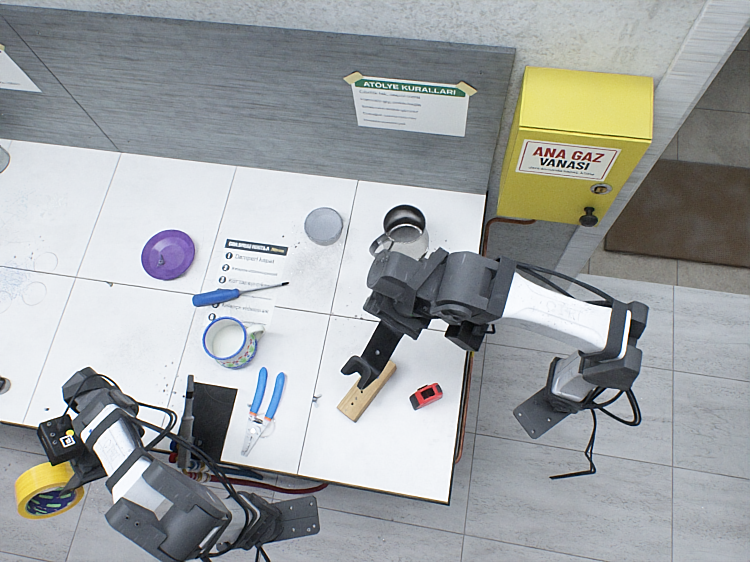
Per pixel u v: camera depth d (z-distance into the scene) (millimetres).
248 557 1841
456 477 1879
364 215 1352
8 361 1291
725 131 2237
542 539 1800
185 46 1036
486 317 730
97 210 1407
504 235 1561
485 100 1034
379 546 1825
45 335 1306
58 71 1175
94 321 1309
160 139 1362
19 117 1378
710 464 1839
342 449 1176
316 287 1299
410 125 1139
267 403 1219
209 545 822
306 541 1845
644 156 1112
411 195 1361
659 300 2030
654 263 2077
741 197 2133
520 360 1993
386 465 1160
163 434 851
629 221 2130
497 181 1312
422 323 896
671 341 1979
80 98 1255
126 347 1283
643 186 2176
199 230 1369
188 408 1110
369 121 1150
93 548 1882
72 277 1358
